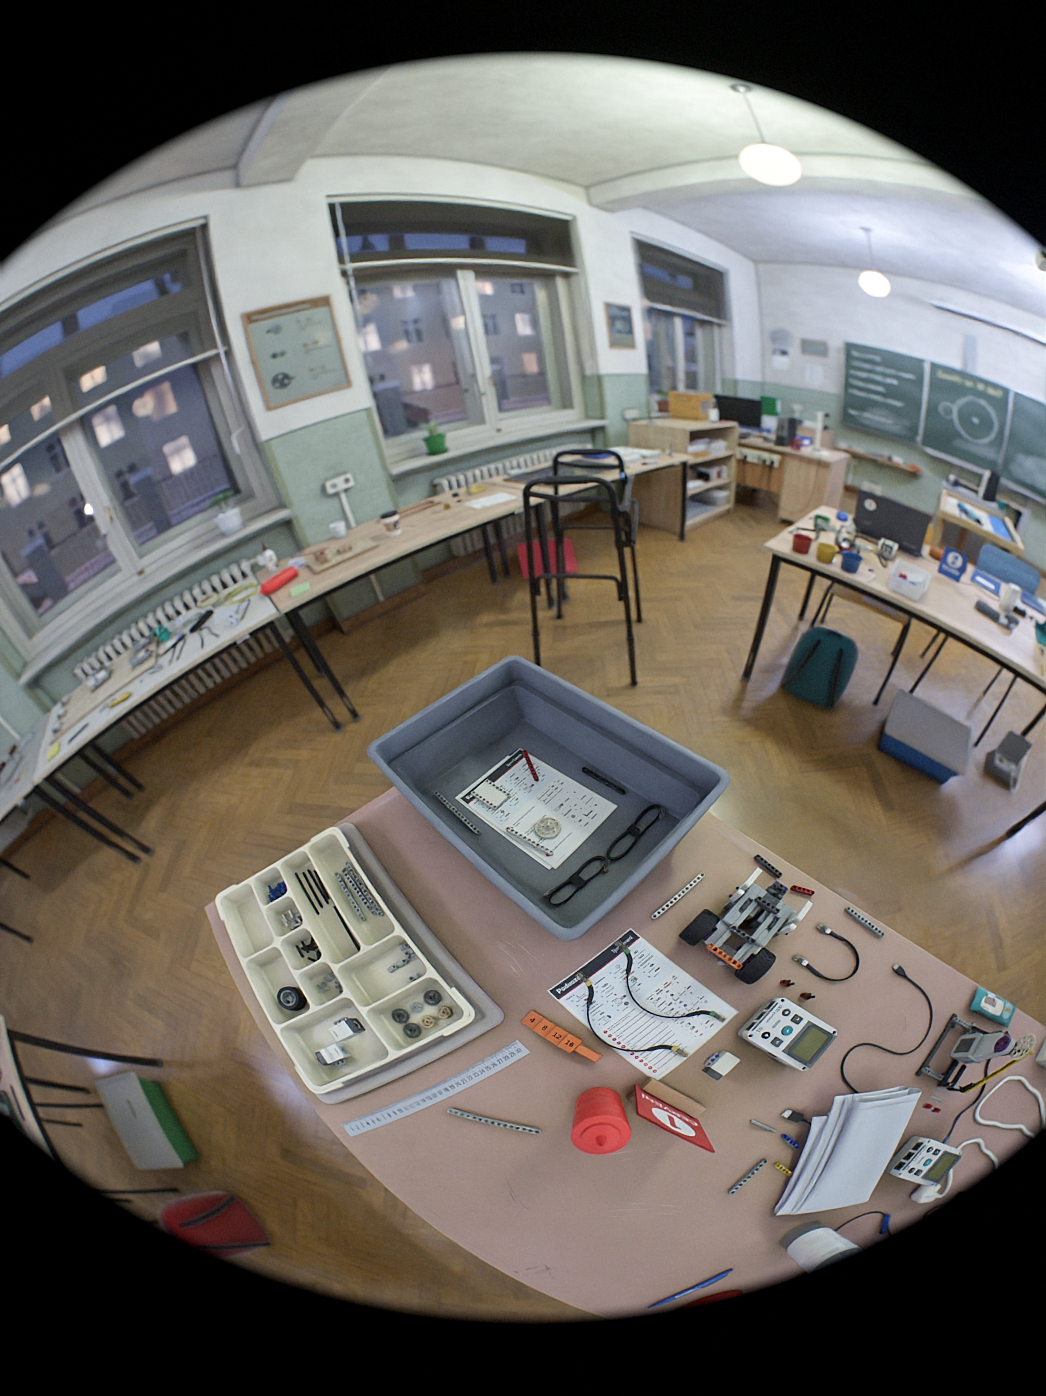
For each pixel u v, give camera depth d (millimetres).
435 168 766
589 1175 220
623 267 1910
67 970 797
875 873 1032
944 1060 196
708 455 2738
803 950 427
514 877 588
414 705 1924
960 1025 225
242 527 1714
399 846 648
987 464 2222
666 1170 209
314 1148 503
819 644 1437
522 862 606
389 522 1644
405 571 2530
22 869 1177
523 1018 424
